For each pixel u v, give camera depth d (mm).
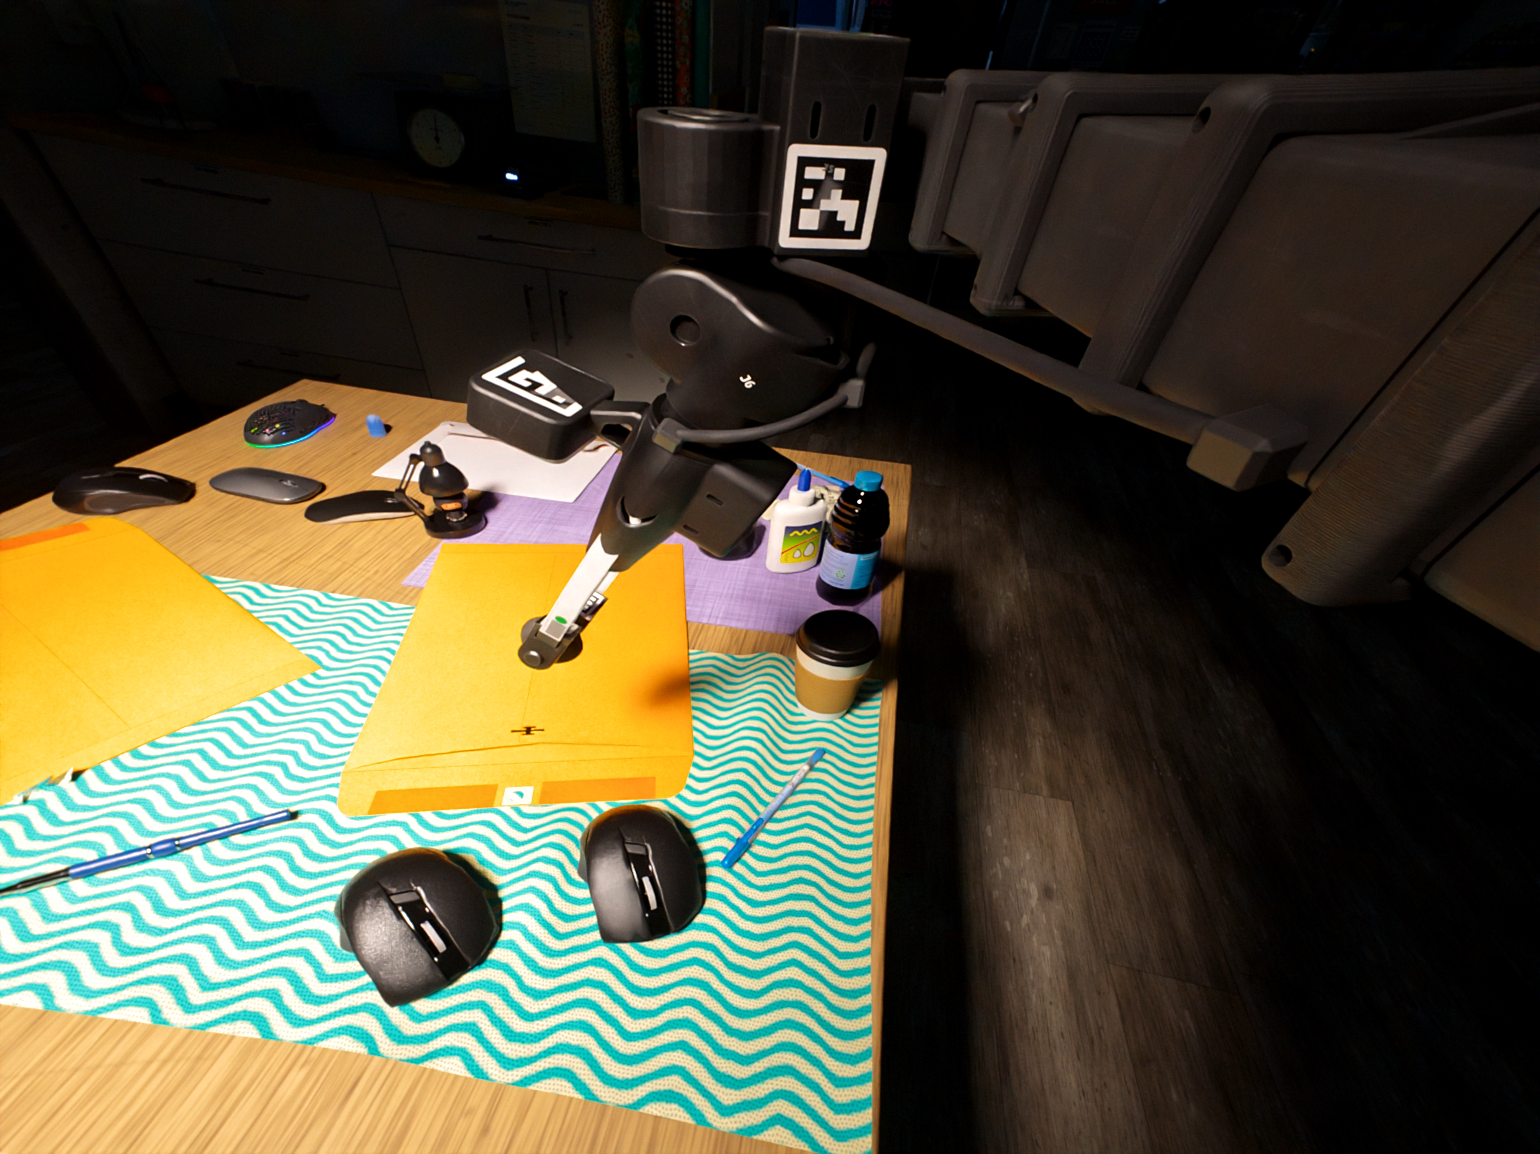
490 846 518
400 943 439
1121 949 1236
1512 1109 1124
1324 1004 1202
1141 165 144
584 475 953
